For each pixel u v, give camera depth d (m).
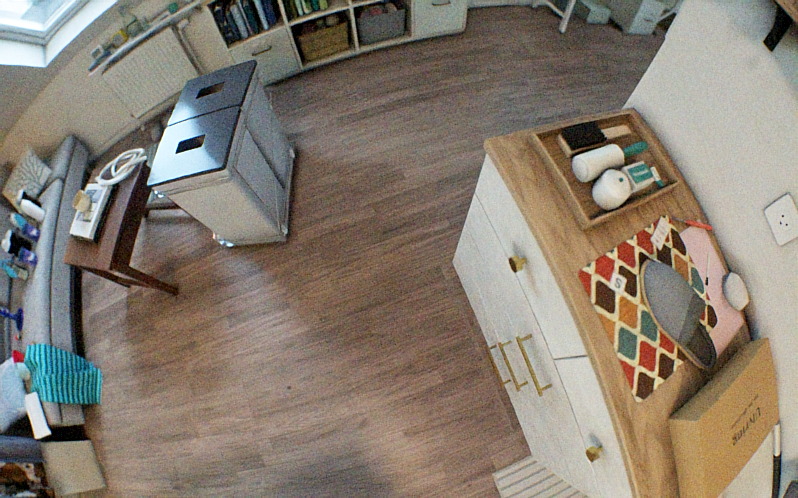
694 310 0.396
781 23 0.138
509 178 0.552
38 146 1.171
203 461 1.096
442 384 1.234
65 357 0.985
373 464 1.128
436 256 1.404
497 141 0.578
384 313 1.329
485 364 1.256
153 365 1.237
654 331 0.456
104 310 1.322
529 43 1.907
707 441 0.309
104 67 1.177
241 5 1.195
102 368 1.209
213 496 1.037
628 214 0.529
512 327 0.827
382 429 1.177
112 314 1.316
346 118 1.661
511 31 1.954
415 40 1.890
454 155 1.569
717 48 0.324
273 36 1.445
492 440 1.153
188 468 1.076
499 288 0.828
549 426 0.758
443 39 1.899
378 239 1.432
